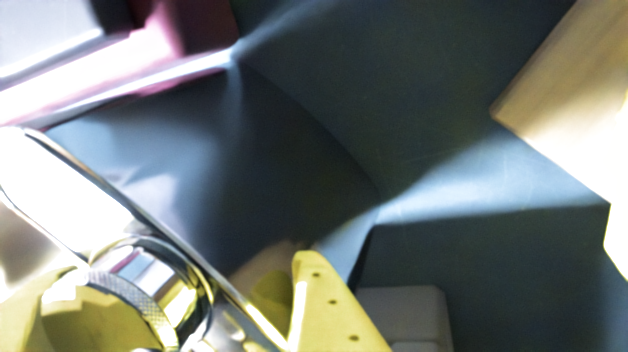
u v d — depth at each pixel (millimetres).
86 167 82
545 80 141
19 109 158
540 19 145
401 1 154
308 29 166
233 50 177
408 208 184
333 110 176
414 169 177
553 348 192
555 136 147
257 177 116
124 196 83
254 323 85
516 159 165
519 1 144
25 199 90
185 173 98
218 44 155
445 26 153
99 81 145
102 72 142
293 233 111
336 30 164
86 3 115
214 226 92
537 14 144
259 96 155
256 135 132
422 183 178
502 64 153
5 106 158
